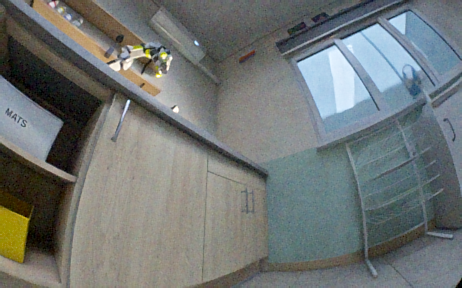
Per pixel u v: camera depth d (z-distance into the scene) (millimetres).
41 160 314
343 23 1428
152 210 516
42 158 352
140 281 341
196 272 509
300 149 1316
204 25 2454
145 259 401
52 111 705
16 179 434
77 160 508
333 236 768
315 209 977
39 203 494
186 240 560
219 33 2558
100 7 1024
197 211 673
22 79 521
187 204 648
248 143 1724
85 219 332
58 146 703
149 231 468
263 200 1224
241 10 2211
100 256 305
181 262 490
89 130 568
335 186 960
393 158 700
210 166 866
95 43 924
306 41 1728
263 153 1549
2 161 394
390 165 700
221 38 2631
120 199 446
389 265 256
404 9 835
